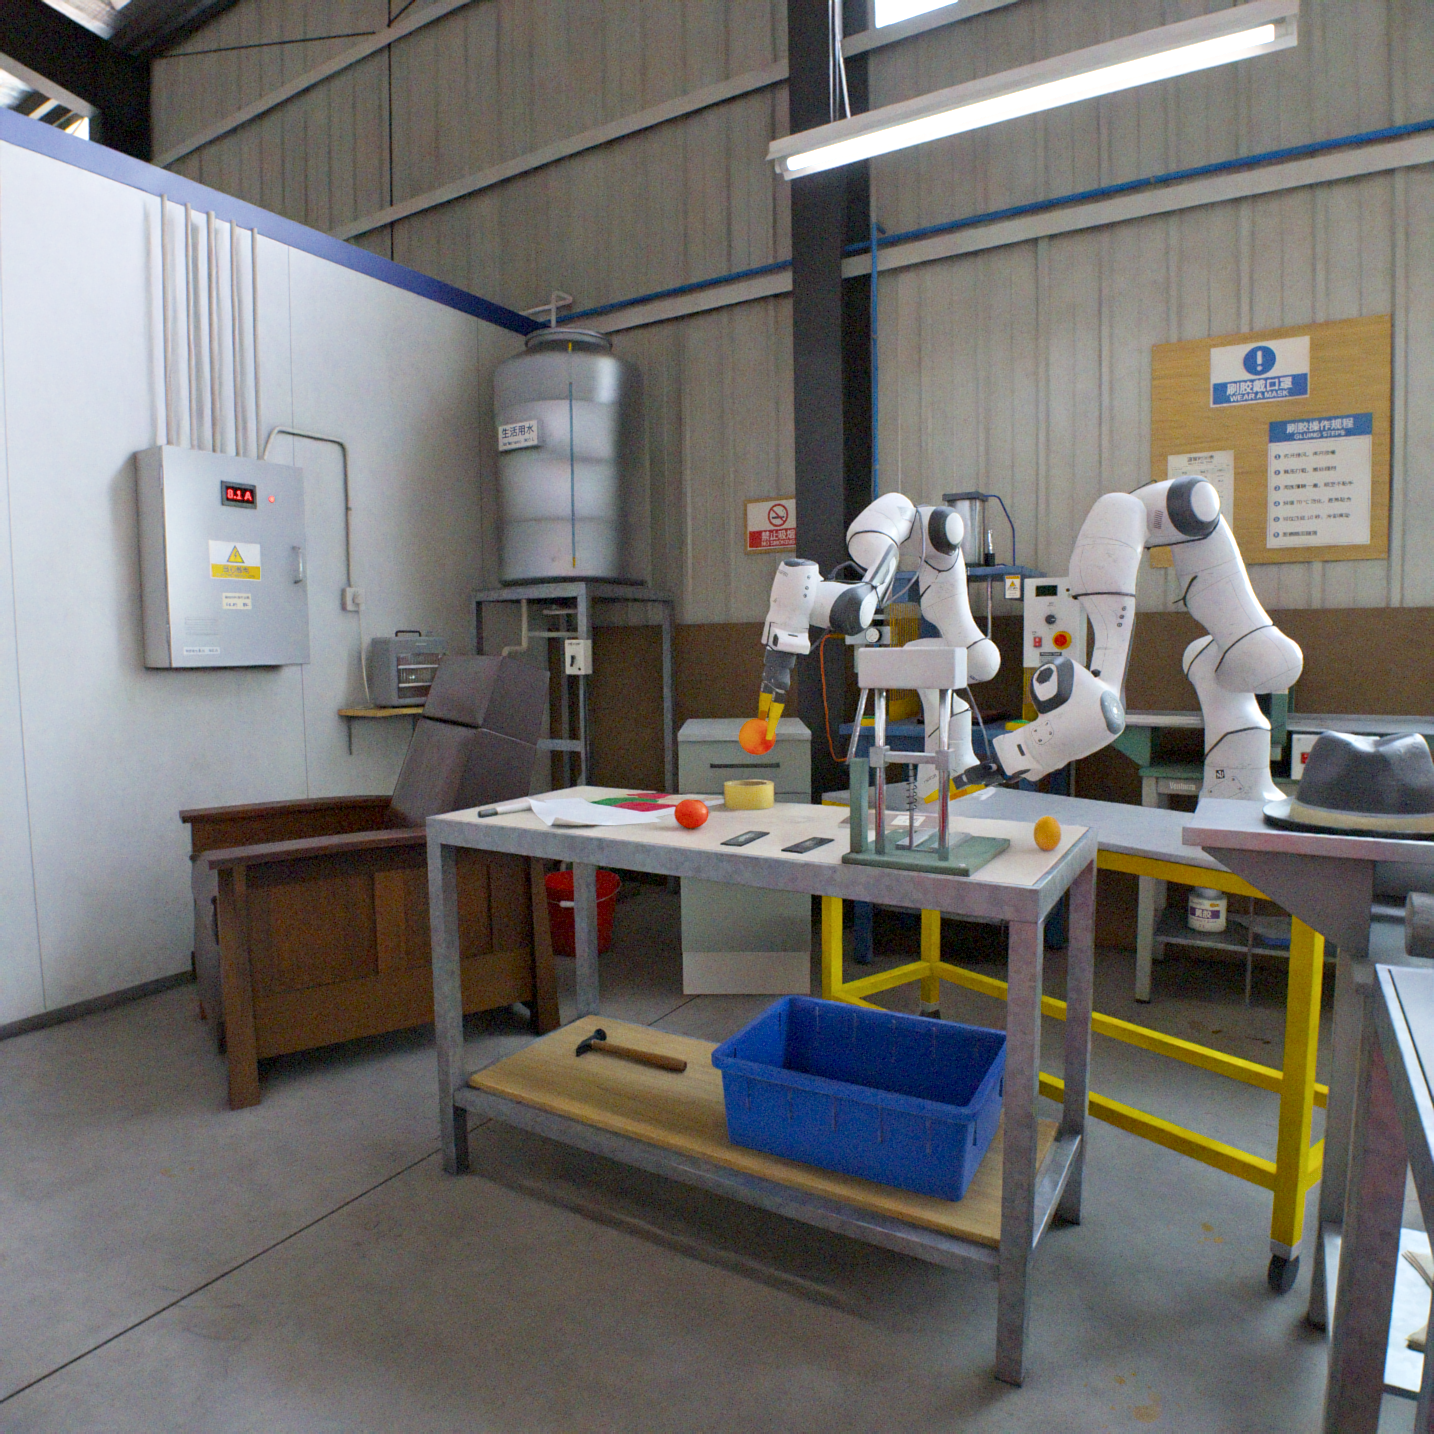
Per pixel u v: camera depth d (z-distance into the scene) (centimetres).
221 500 298.1
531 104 459.1
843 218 374.3
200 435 308.0
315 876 234.5
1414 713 283.2
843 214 374.2
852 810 145.8
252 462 306.8
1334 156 284.6
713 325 416.4
